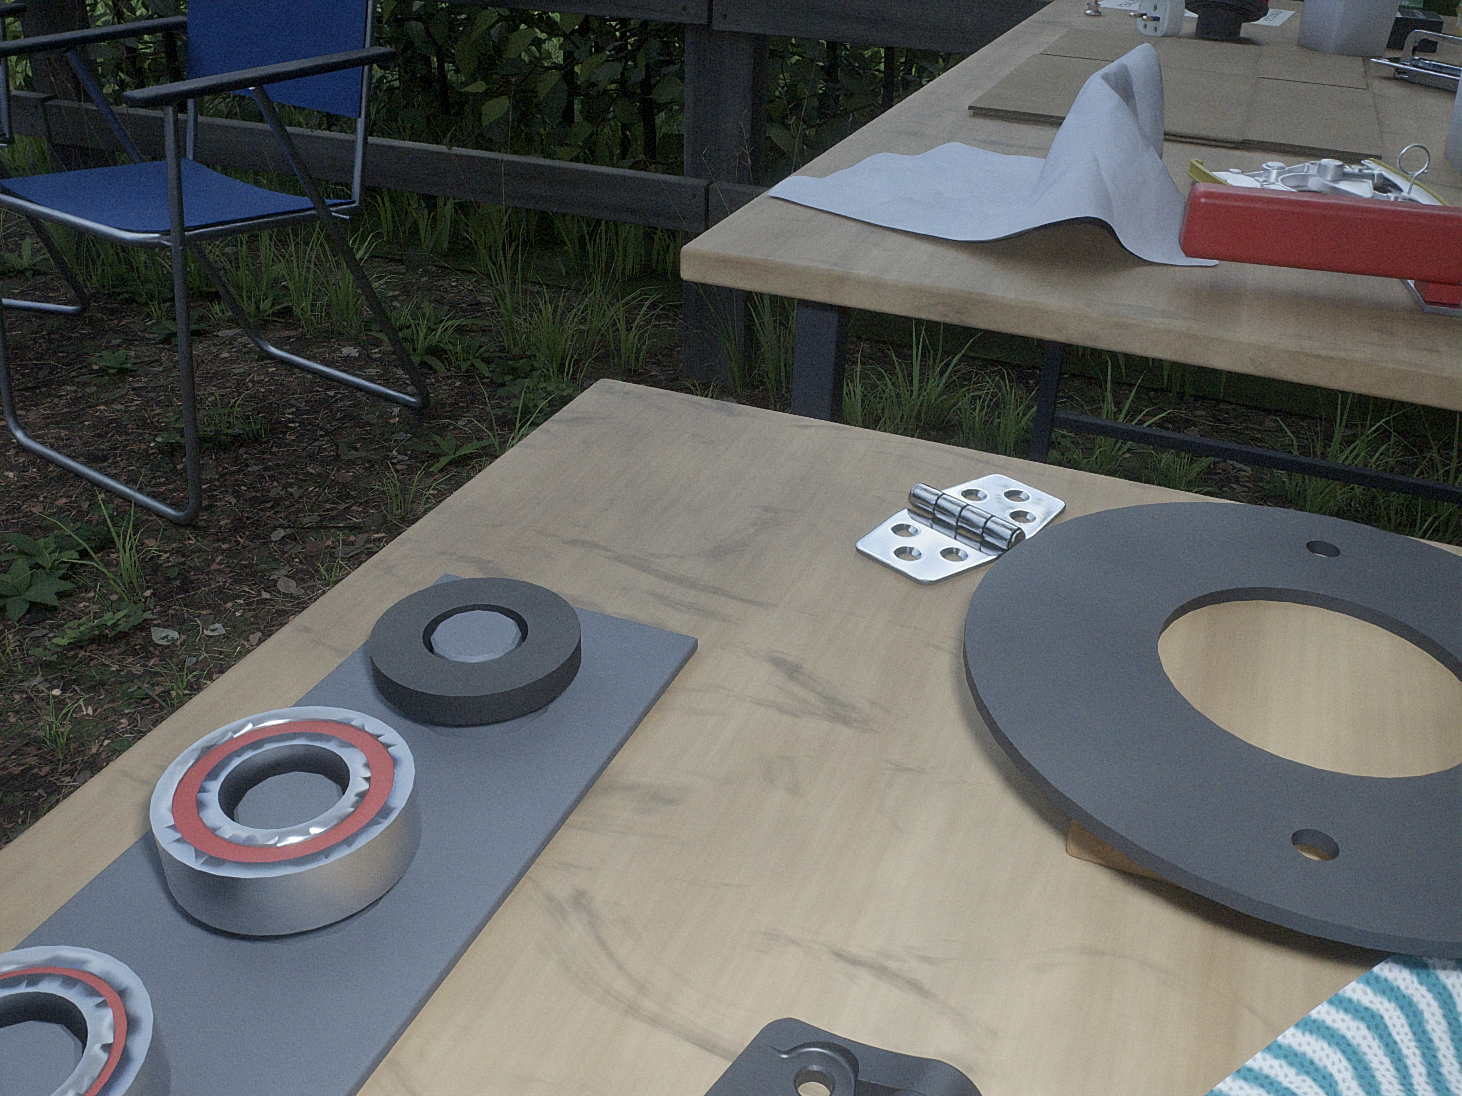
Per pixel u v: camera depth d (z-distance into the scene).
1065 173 0.638
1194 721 0.270
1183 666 0.294
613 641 0.343
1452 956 0.220
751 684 0.334
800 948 0.259
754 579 0.379
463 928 0.255
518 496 0.419
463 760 0.300
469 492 0.420
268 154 2.496
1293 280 0.631
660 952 0.257
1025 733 0.266
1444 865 0.234
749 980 0.251
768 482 0.431
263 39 2.016
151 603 1.672
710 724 0.320
